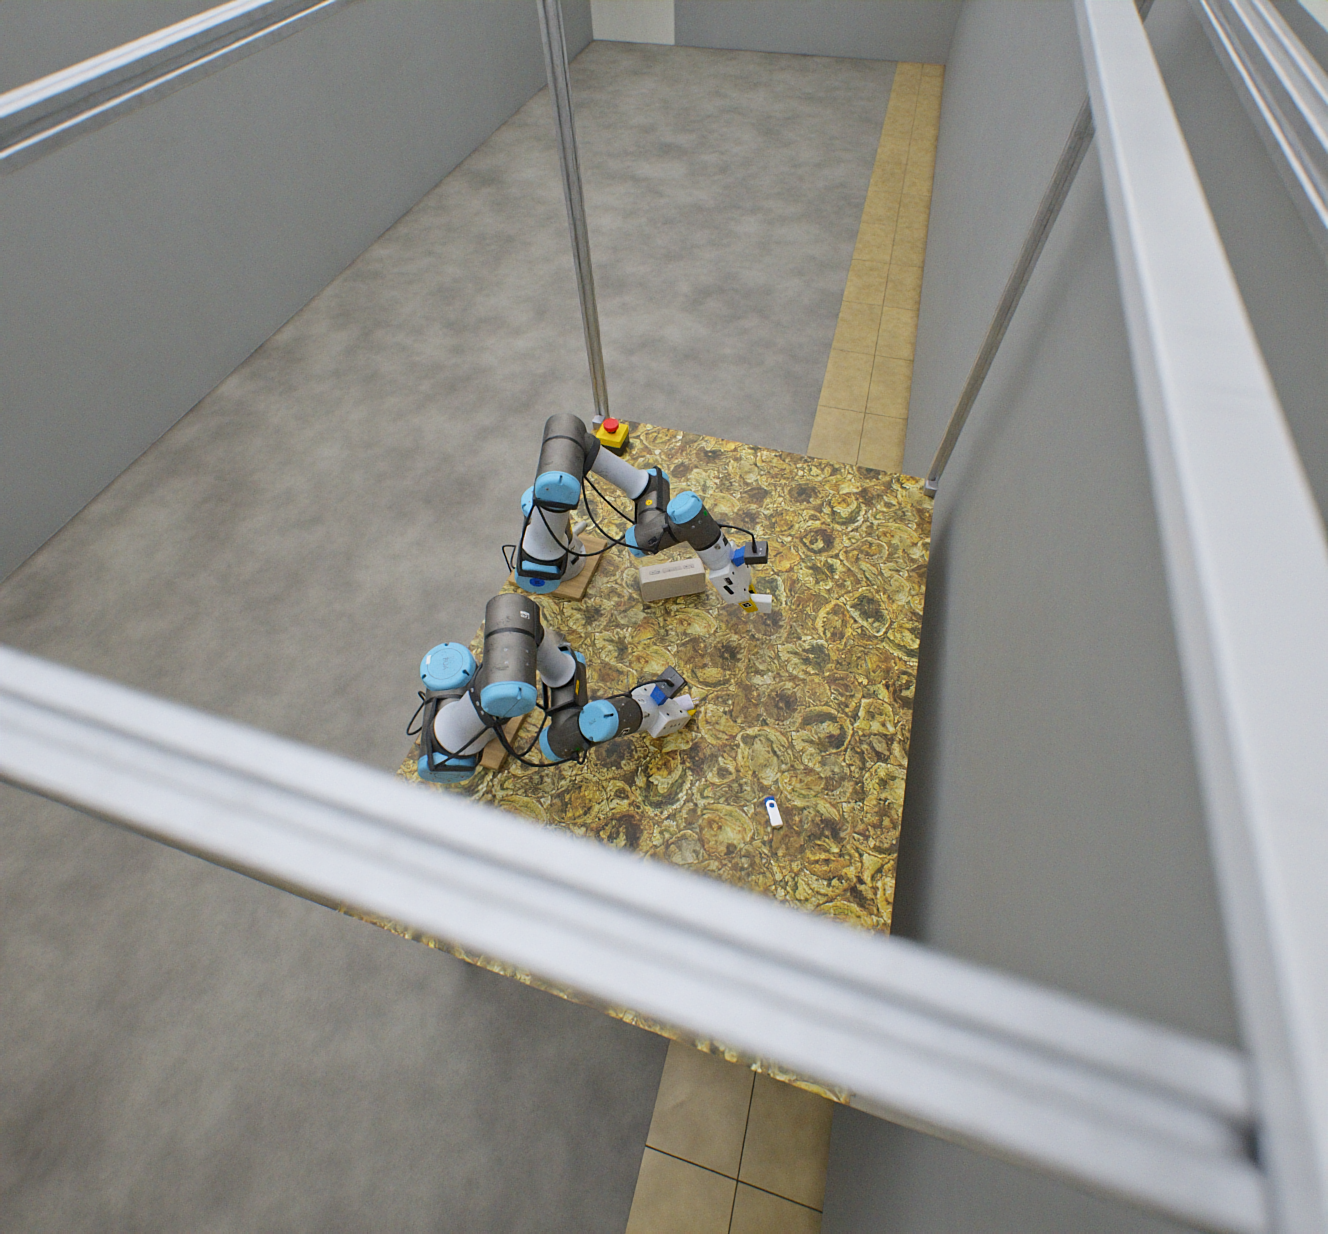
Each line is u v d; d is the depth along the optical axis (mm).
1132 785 625
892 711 1264
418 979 1671
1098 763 695
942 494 1803
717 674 1318
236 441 2892
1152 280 273
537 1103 1520
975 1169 768
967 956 930
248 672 2205
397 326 3400
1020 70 2036
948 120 4156
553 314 3443
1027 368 1266
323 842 160
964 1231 762
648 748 1228
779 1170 1444
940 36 5453
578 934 147
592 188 4305
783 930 147
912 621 1385
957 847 1068
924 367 2735
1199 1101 129
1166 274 275
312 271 3543
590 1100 1522
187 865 1843
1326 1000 124
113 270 2593
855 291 3524
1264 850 141
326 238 3587
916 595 1424
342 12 3375
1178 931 521
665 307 3465
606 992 140
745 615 1400
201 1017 1630
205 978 1679
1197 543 192
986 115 2550
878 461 2752
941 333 2471
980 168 2407
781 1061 133
